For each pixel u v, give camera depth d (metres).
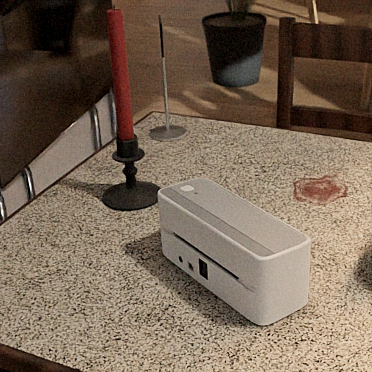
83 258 0.915
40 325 0.799
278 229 0.778
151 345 0.758
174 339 0.764
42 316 0.813
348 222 0.952
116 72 0.943
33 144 1.715
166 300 0.826
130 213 1.010
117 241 0.946
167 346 0.755
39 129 1.734
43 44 1.695
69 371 0.731
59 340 0.774
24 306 0.832
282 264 0.740
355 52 1.441
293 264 0.751
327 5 5.203
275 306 0.764
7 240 0.967
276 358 0.726
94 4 1.943
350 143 1.174
